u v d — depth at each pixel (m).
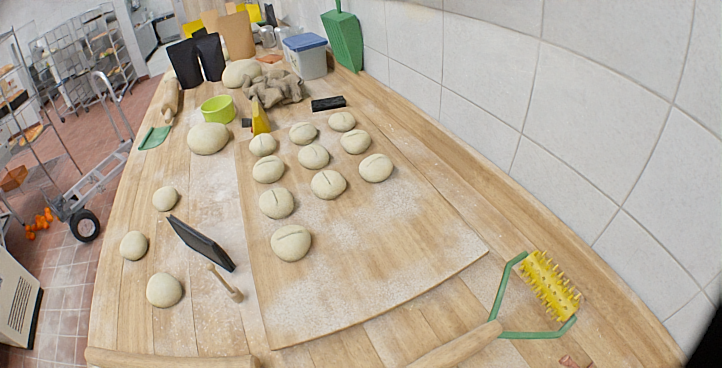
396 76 0.672
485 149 0.435
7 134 3.631
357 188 0.491
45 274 1.153
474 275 0.316
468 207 0.426
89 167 2.362
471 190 0.456
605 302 0.160
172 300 0.336
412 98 0.632
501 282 0.264
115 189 1.999
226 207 0.530
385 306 0.294
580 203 0.245
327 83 0.957
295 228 0.402
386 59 0.692
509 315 0.242
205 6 3.010
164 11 7.726
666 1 0.083
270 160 0.552
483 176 0.424
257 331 0.304
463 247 0.339
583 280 0.210
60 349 0.697
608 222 0.194
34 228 1.502
